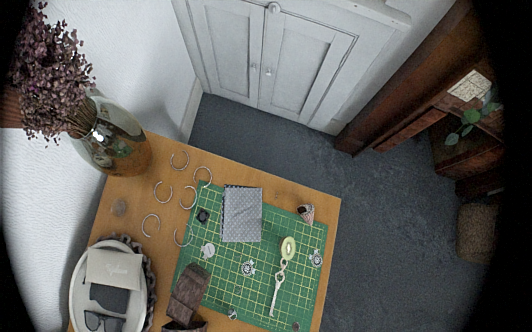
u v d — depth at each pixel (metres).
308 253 0.706
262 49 1.054
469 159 1.219
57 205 0.588
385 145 1.432
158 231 0.715
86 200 0.711
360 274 1.384
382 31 0.759
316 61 1.025
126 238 0.699
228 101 1.607
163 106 1.123
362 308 1.342
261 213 0.722
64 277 0.654
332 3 0.712
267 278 0.690
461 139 1.283
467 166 1.270
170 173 0.753
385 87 0.989
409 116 0.949
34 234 0.515
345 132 1.398
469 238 1.299
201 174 0.754
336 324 1.324
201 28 1.055
